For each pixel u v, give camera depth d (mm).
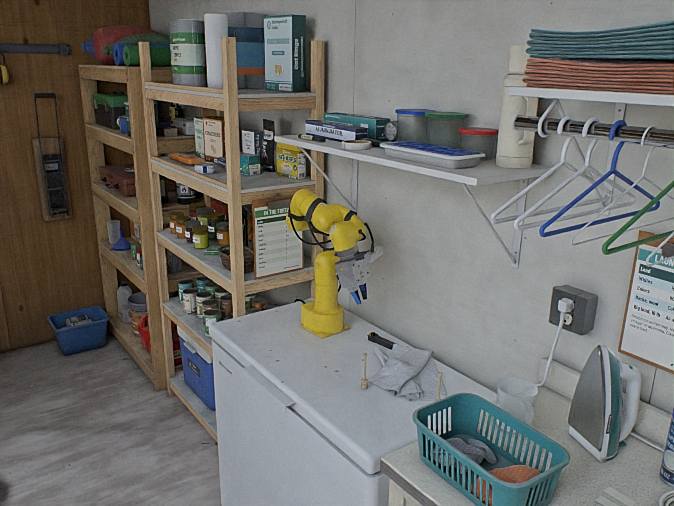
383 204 2150
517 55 1457
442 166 1518
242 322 2155
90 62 3571
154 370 3254
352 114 2128
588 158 1166
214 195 2305
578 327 1512
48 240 3692
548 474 1138
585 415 1363
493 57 1650
